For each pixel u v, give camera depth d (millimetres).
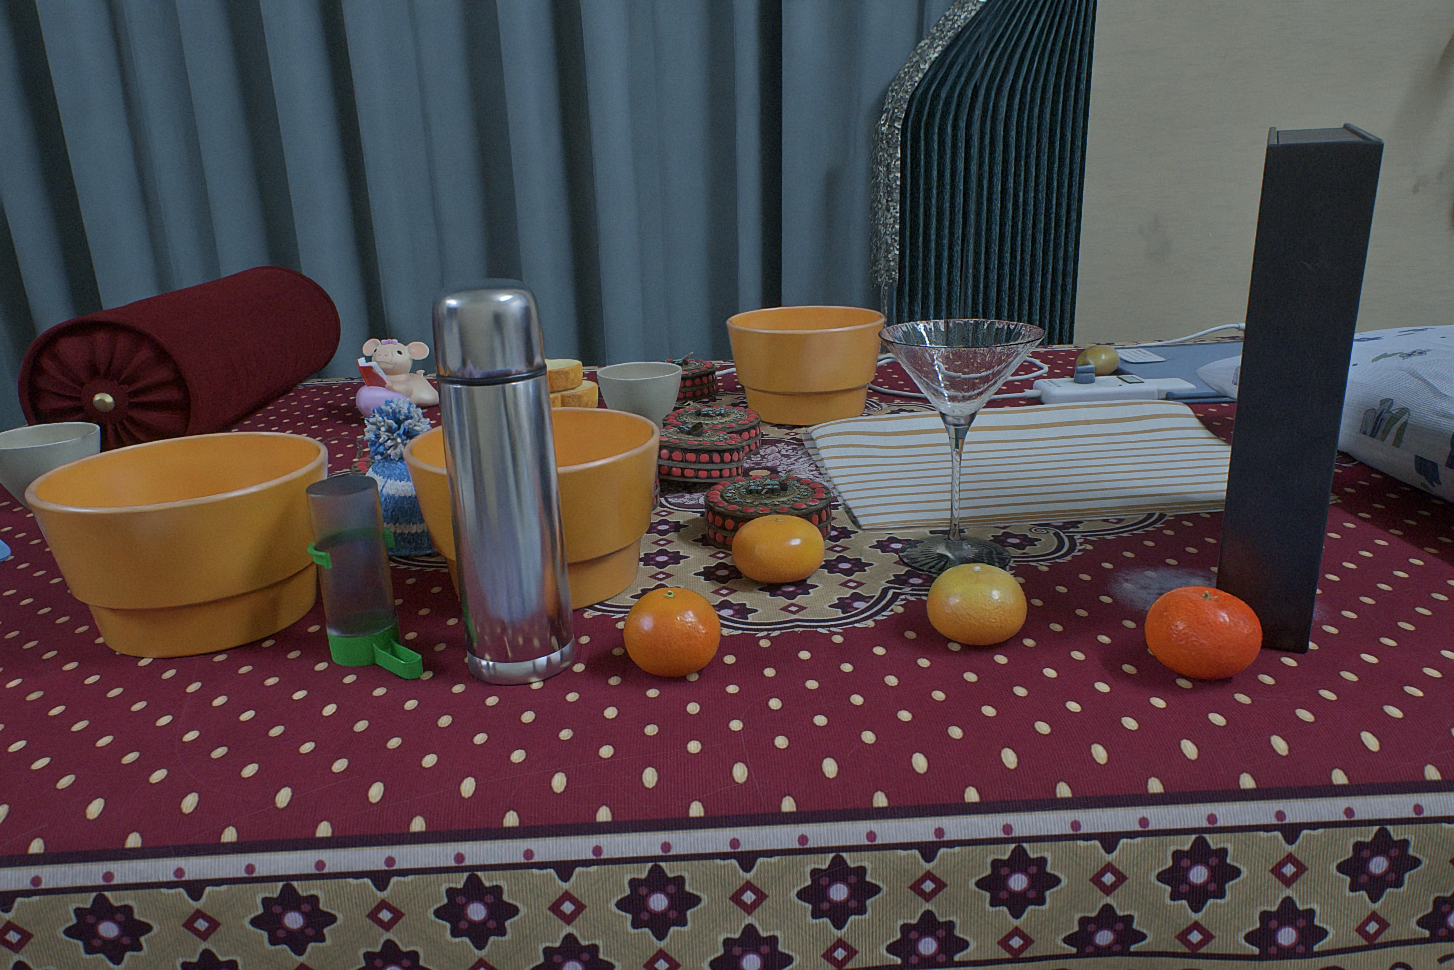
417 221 1691
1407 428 893
